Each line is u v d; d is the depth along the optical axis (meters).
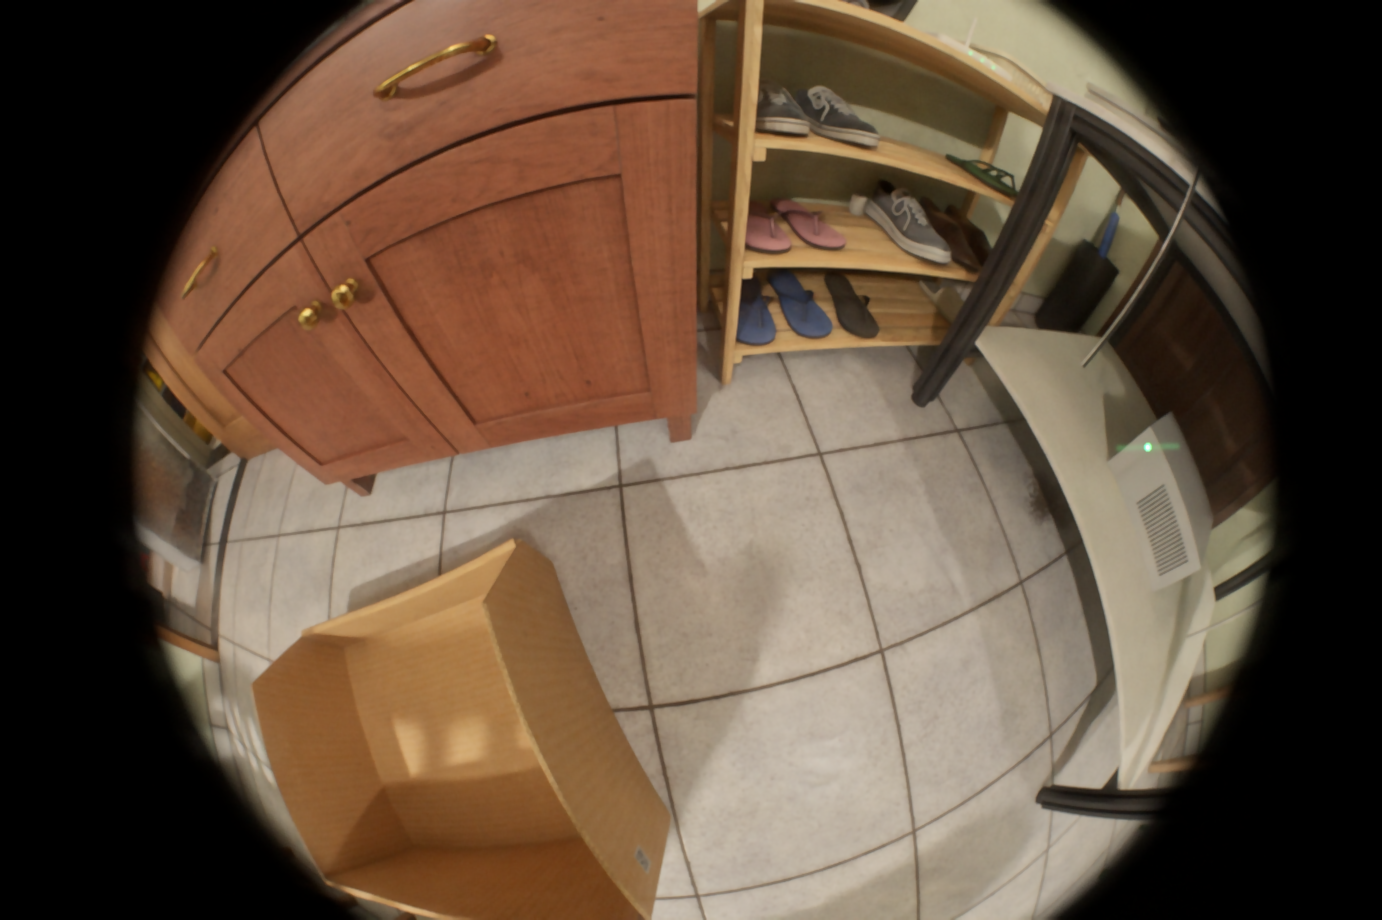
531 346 0.424
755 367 0.834
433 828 0.301
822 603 0.578
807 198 0.704
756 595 0.587
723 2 0.199
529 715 0.253
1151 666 0.226
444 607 0.523
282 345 0.246
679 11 0.123
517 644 0.313
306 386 0.322
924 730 0.450
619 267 0.358
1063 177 0.239
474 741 0.425
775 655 0.536
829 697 0.498
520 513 0.649
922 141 0.540
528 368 0.455
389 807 0.288
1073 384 0.558
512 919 0.111
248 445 0.619
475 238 0.277
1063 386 0.549
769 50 0.373
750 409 0.773
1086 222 0.628
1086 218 0.612
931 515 0.656
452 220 0.249
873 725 0.467
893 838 0.341
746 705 0.496
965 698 0.470
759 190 0.678
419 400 0.431
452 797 0.354
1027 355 0.586
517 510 0.651
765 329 0.735
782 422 0.759
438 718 0.434
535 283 0.348
